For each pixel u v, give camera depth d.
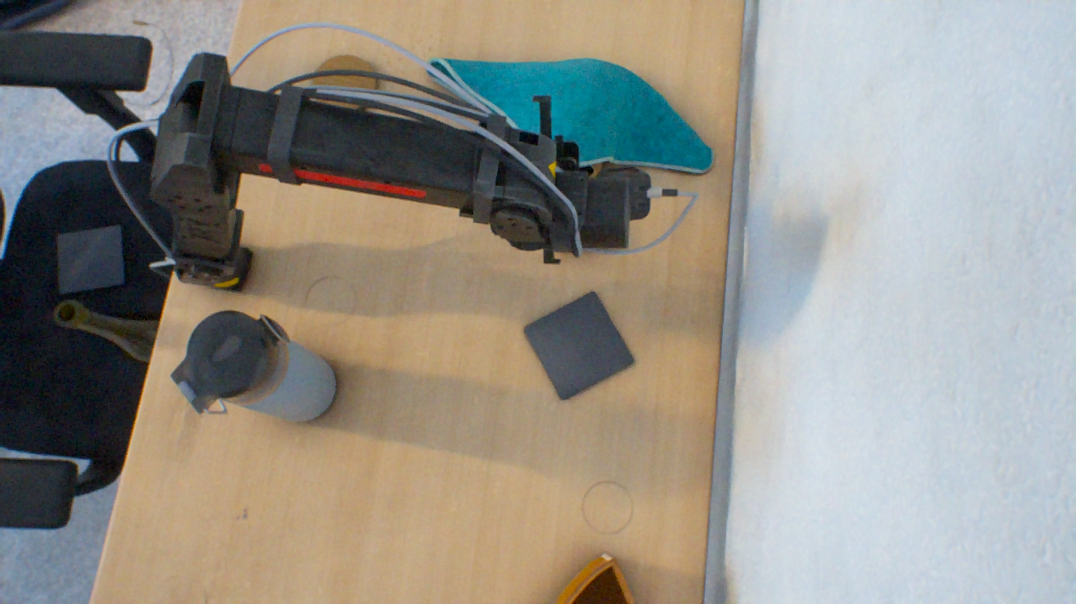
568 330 0.947
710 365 0.947
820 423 0.651
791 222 0.803
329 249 0.970
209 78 0.547
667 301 0.965
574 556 0.889
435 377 0.935
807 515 0.654
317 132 0.566
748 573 0.799
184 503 0.893
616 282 0.969
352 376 0.933
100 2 1.880
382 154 0.577
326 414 0.921
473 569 0.883
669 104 1.031
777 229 0.852
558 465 0.914
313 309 0.951
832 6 0.758
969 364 0.435
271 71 1.027
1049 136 0.388
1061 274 0.366
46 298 1.231
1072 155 0.369
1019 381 0.388
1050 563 0.348
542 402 0.931
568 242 0.672
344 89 0.567
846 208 0.653
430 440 0.917
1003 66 0.439
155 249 1.254
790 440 0.721
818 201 0.727
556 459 0.915
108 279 1.231
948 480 0.442
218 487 0.898
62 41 1.097
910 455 0.489
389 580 0.878
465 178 0.592
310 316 0.949
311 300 0.954
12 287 1.239
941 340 0.469
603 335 0.946
